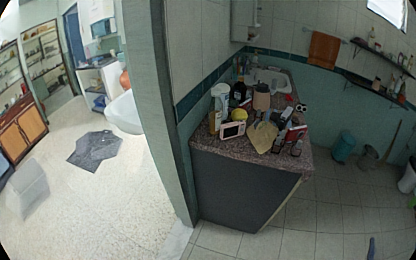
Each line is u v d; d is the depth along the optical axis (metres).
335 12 0.807
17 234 0.470
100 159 1.470
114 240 0.860
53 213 0.877
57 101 2.881
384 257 0.427
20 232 0.516
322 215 0.988
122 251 0.805
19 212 0.681
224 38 0.714
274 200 0.623
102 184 1.247
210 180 0.687
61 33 1.978
